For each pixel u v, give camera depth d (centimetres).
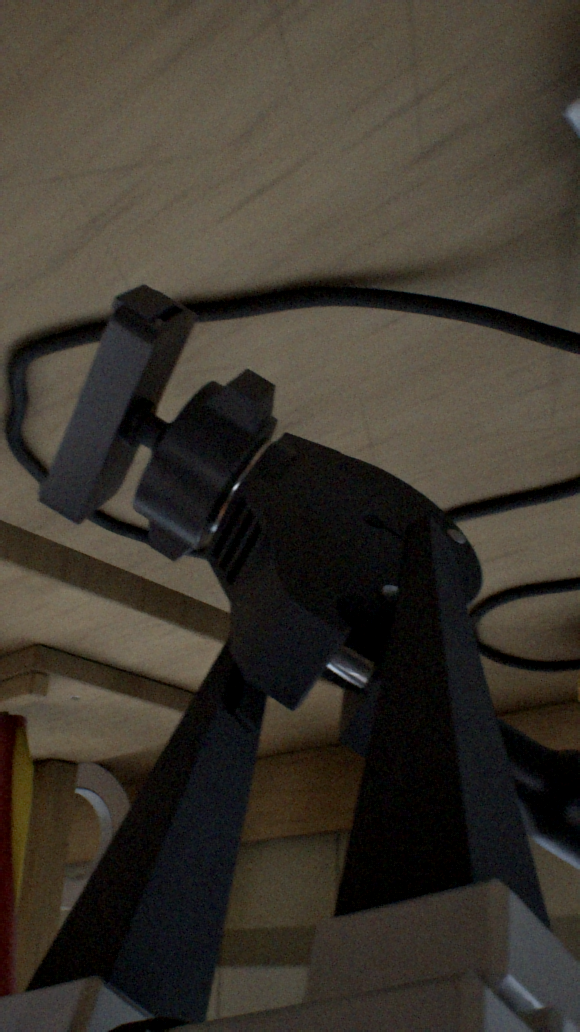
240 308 30.4
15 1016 12.9
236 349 33.1
